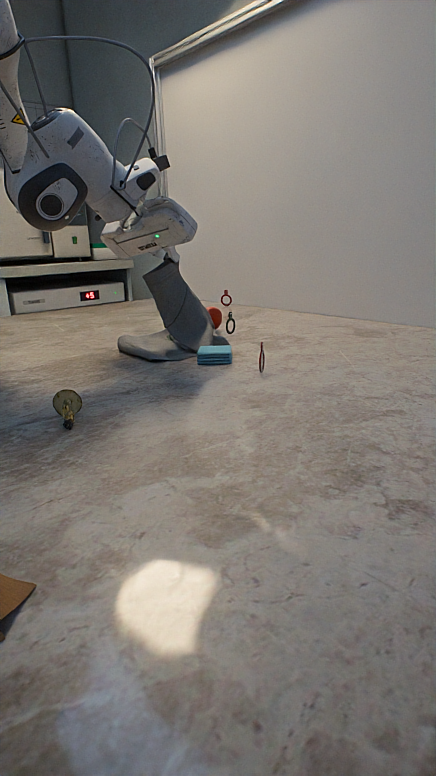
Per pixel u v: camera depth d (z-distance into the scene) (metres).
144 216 0.842
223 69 1.402
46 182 0.732
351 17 1.081
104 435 0.558
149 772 0.204
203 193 1.588
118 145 2.216
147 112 2.006
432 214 1.043
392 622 0.278
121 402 0.669
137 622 0.285
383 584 0.308
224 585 0.312
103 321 1.336
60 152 0.732
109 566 0.334
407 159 1.057
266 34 1.263
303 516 0.385
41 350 1.005
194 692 0.240
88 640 0.273
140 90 2.007
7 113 0.763
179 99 1.575
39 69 2.299
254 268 1.487
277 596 0.301
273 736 0.217
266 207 1.395
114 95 2.151
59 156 0.735
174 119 1.616
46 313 1.521
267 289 1.465
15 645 0.271
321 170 1.228
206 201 1.585
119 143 2.206
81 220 2.045
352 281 1.232
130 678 0.248
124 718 0.228
